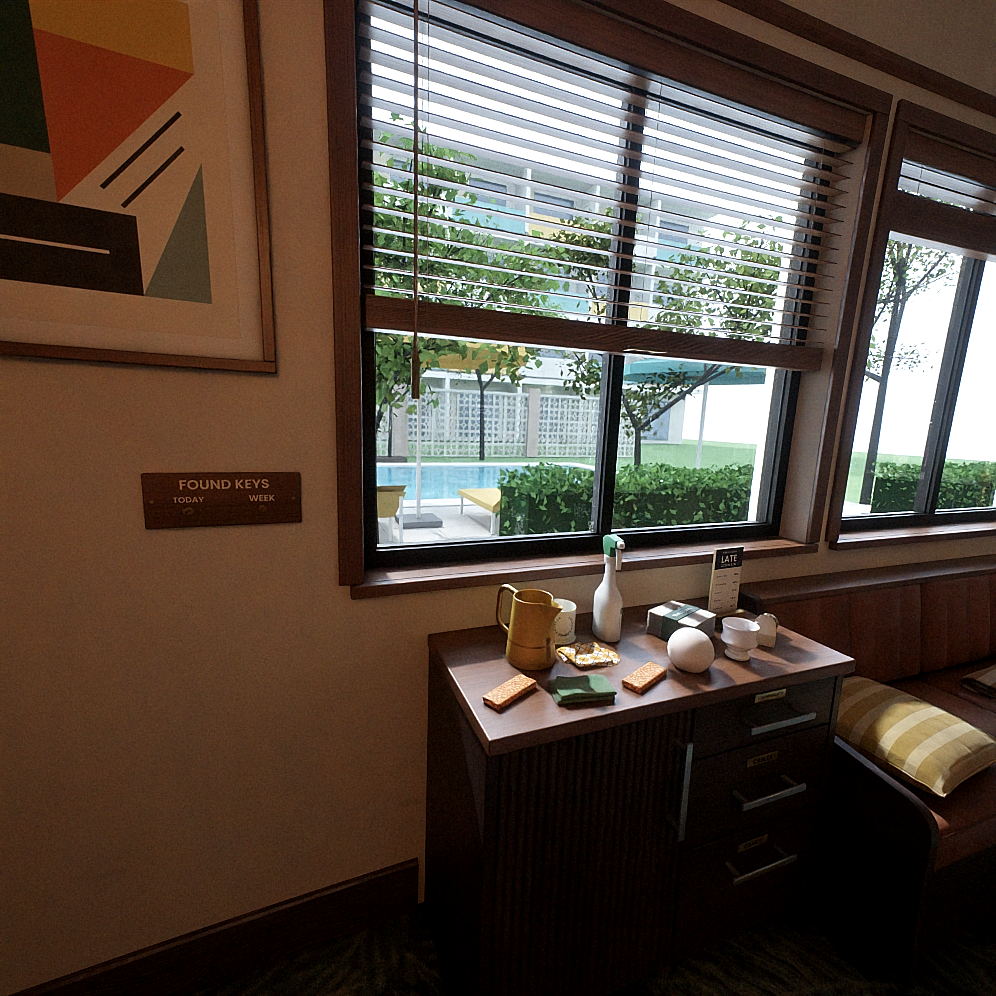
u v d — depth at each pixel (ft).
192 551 3.363
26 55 2.671
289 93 3.152
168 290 3.040
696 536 5.500
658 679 3.499
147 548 3.263
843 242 5.238
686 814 3.403
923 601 5.976
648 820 3.477
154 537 3.268
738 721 3.662
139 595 3.292
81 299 2.899
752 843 3.945
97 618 3.228
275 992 3.841
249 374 3.314
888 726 4.334
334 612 3.791
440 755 3.852
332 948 4.142
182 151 2.961
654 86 4.232
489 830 2.964
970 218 5.907
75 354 2.893
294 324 3.365
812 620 5.154
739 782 3.777
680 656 3.605
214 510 3.318
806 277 5.463
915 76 5.024
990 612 6.433
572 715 3.053
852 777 4.116
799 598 5.130
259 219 3.116
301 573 3.652
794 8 4.355
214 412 3.275
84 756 3.334
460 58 3.579
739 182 4.706
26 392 2.916
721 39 4.173
